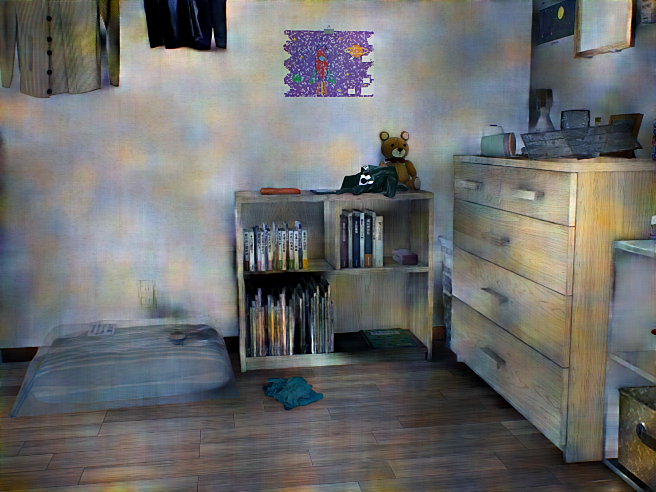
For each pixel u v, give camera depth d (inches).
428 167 120.99
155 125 113.30
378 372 108.37
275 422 89.72
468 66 119.46
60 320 115.56
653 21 85.44
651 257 74.77
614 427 77.09
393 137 113.38
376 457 79.64
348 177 111.84
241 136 115.56
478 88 120.27
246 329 112.33
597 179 73.44
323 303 109.50
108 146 112.70
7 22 105.92
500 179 91.18
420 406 94.55
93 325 109.60
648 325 75.89
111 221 114.46
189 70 112.84
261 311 109.43
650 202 74.71
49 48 107.87
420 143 120.17
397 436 85.16
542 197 79.47
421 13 116.99
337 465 77.79
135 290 116.65
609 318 75.57
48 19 107.10
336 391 100.44
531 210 82.38
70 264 114.49
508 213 88.96
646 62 88.46
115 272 115.75
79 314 115.87
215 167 115.67
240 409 94.13
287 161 117.27
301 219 118.01
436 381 104.13
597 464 77.41
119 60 108.89
